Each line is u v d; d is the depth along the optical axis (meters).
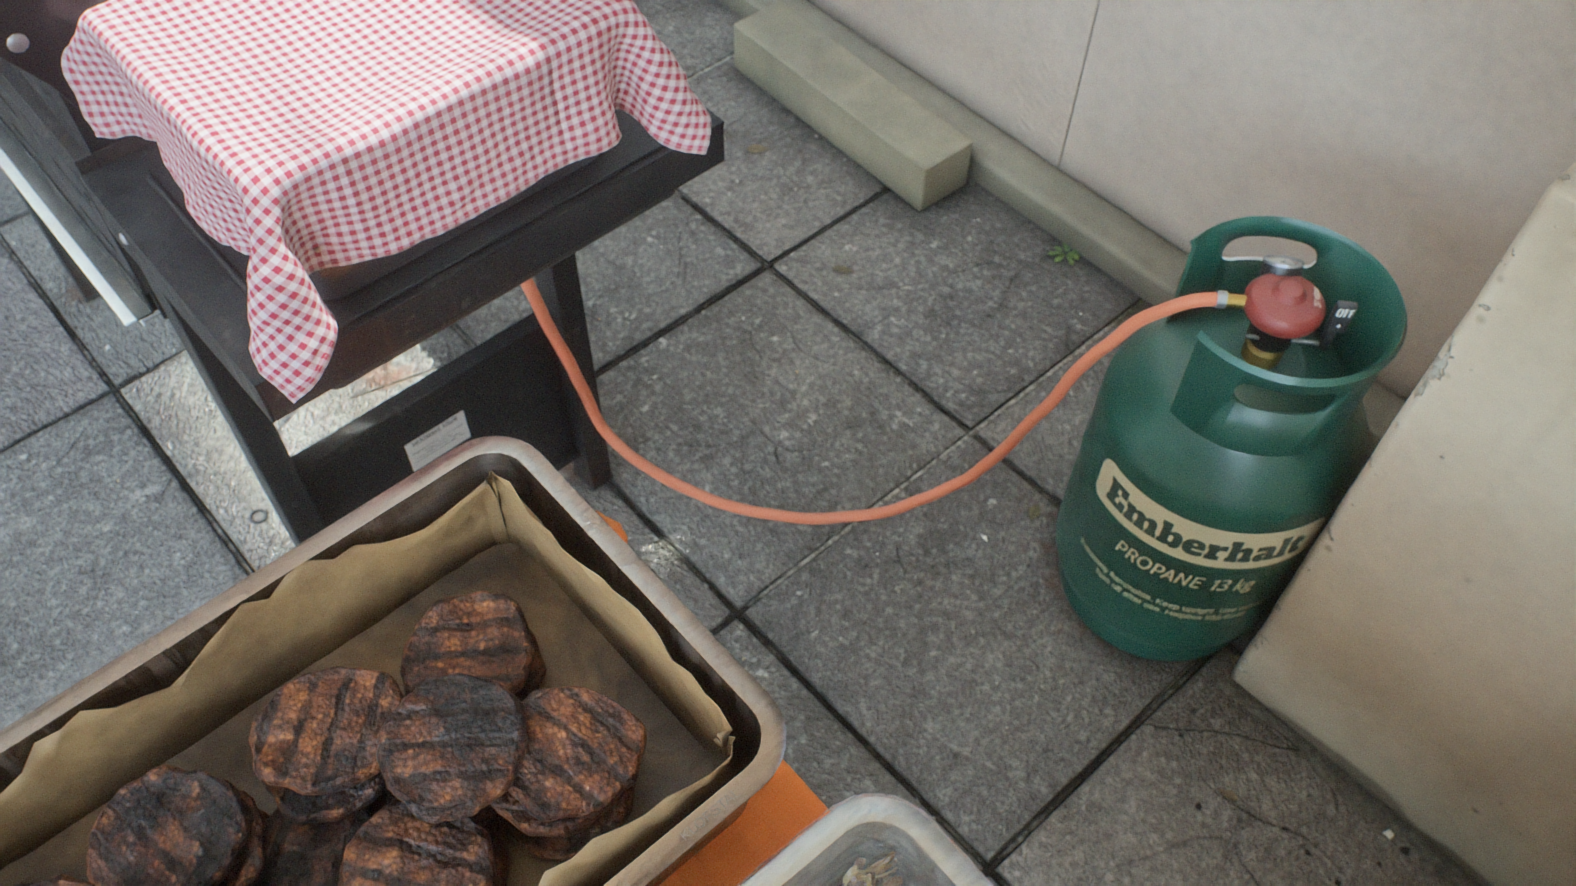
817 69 2.311
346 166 0.890
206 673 0.809
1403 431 1.258
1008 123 2.273
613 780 0.782
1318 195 1.855
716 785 0.776
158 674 0.802
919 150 2.183
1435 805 1.532
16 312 2.084
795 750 1.647
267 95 0.926
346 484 1.544
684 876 0.812
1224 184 1.976
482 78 0.928
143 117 1.031
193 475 1.895
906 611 1.769
